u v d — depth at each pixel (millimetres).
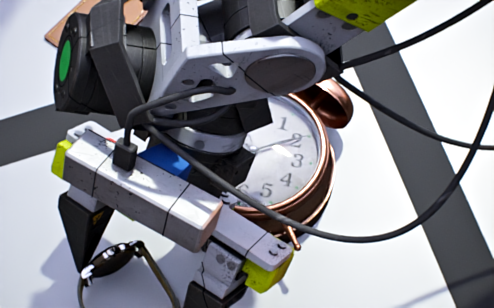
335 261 739
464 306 721
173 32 567
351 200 760
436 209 526
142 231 752
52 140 787
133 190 578
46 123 794
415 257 739
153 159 604
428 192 762
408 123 612
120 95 568
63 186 770
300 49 531
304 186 712
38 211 760
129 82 563
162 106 570
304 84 559
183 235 581
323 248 743
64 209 689
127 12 836
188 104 570
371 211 756
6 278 736
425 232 747
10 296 730
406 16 835
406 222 752
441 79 807
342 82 571
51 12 843
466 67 812
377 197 761
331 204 759
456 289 727
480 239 744
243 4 543
